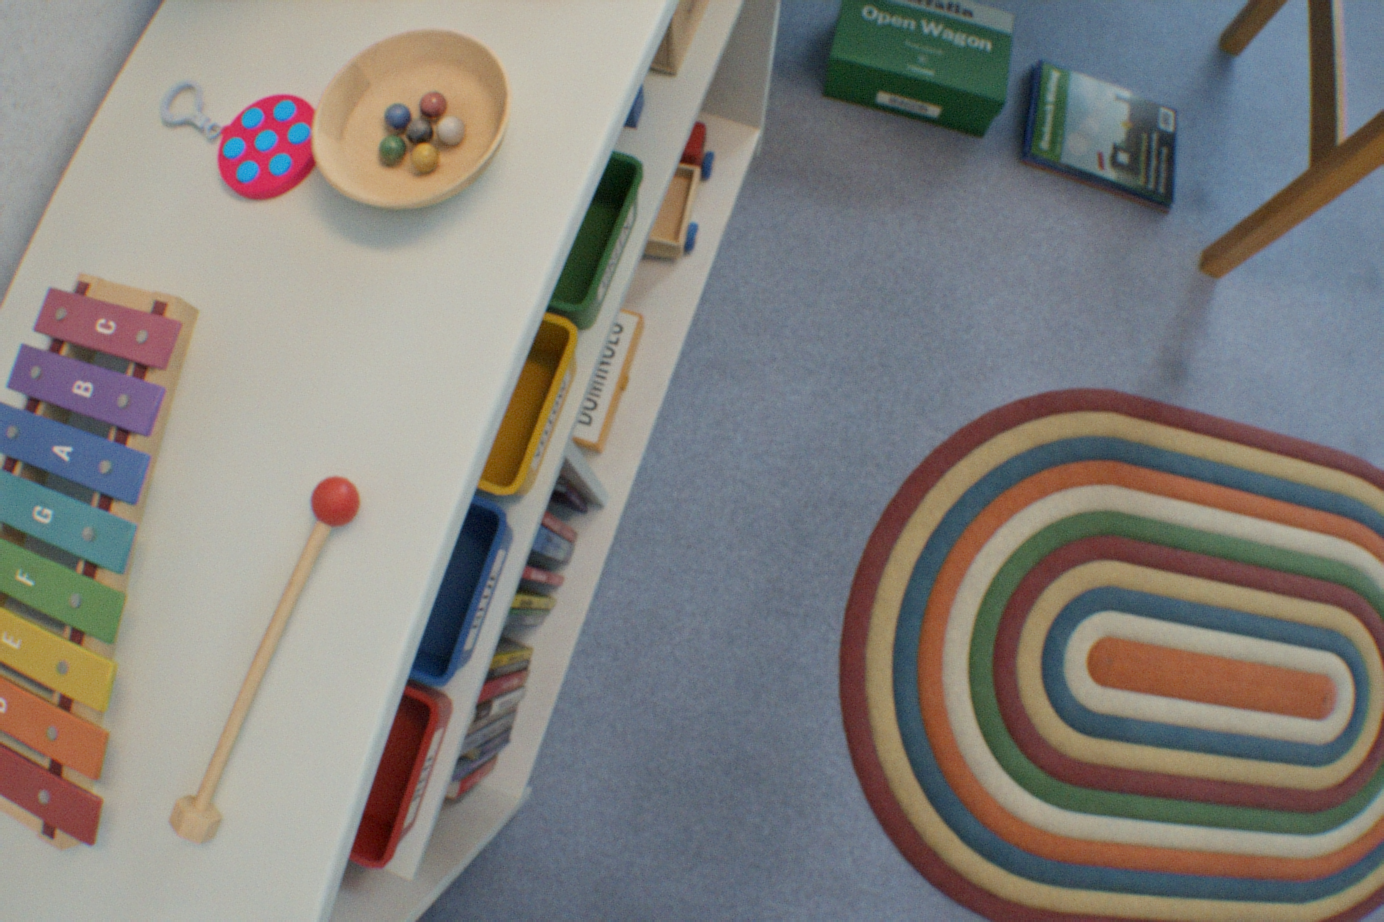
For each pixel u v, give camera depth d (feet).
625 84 1.449
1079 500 4.086
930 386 4.228
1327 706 3.841
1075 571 4.028
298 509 1.320
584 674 4.013
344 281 1.389
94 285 1.328
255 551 1.309
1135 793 3.820
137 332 1.284
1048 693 3.925
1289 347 4.229
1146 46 4.600
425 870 2.444
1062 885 3.746
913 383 4.233
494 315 1.370
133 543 1.232
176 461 1.339
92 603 1.203
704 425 4.217
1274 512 4.043
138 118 1.472
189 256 1.409
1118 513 4.075
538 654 3.752
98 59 1.474
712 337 4.297
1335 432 4.133
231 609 1.292
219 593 1.297
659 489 4.165
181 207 1.429
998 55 4.146
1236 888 3.684
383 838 2.224
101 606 1.201
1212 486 4.087
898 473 4.153
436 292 1.380
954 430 4.185
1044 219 4.386
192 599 1.296
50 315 1.297
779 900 3.794
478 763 3.092
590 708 3.983
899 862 3.811
